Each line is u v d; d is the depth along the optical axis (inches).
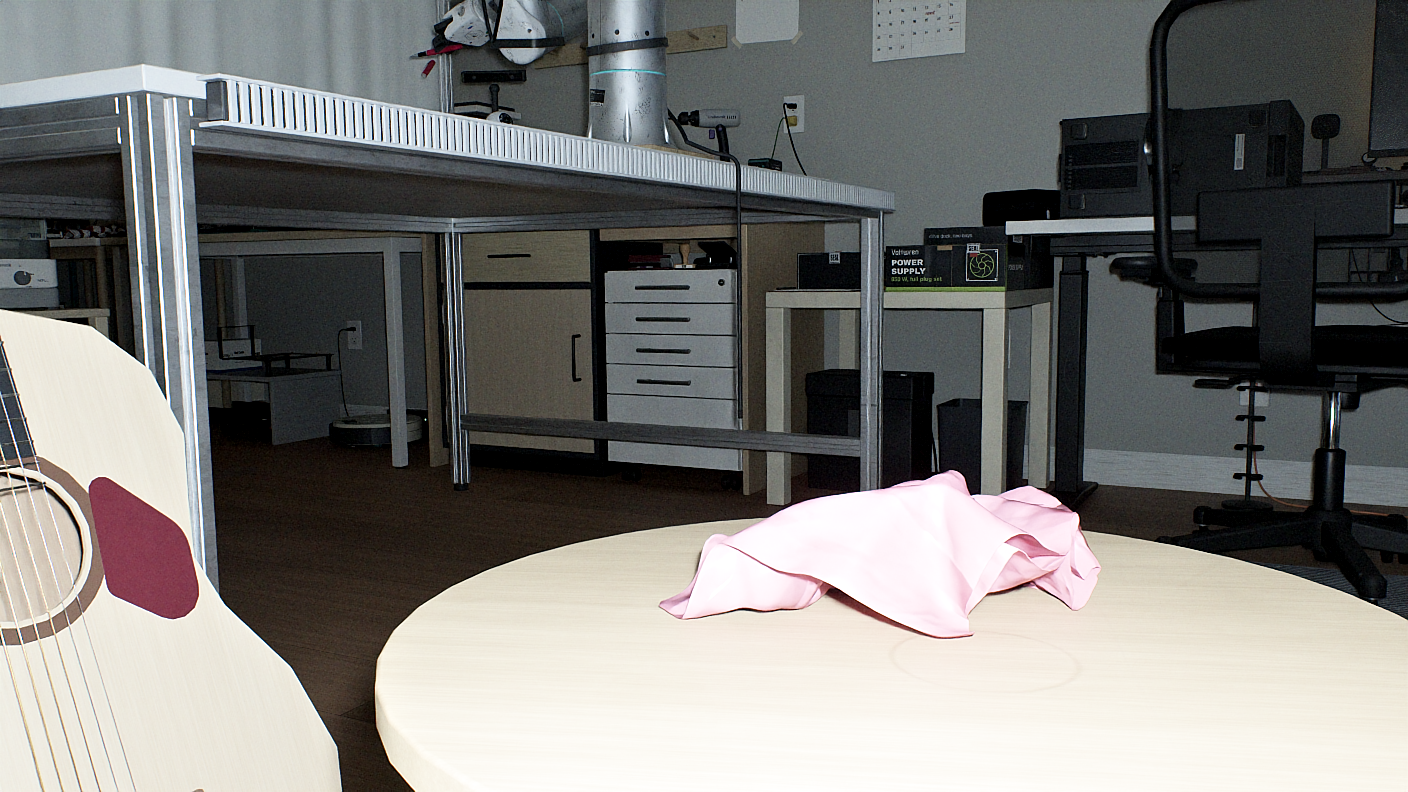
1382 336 76.03
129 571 30.45
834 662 15.21
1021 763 12.06
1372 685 14.21
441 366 144.00
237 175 70.31
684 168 67.60
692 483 131.45
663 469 141.01
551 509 117.86
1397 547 82.84
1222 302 120.58
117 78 38.54
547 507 118.89
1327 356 77.04
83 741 28.24
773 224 126.70
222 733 31.41
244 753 31.79
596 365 133.02
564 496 124.65
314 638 76.84
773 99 141.96
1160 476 125.13
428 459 150.73
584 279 132.62
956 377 134.77
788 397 117.73
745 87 143.56
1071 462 114.99
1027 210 113.72
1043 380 124.29
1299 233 74.36
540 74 157.76
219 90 39.38
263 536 107.18
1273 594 18.16
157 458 32.12
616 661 15.35
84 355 31.17
